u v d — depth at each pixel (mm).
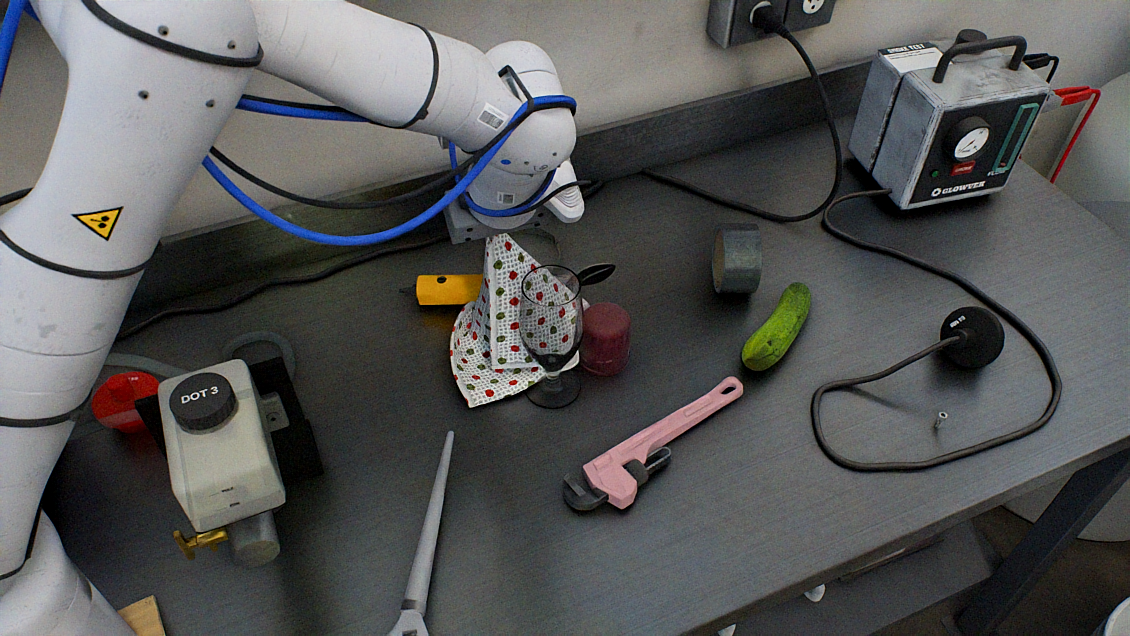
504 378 1082
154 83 420
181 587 904
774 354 1073
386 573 914
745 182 1361
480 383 1071
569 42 1199
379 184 1199
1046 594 1845
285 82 1072
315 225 1195
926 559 1662
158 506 969
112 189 450
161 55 413
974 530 1704
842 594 1614
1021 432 1027
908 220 1299
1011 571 1583
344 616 882
